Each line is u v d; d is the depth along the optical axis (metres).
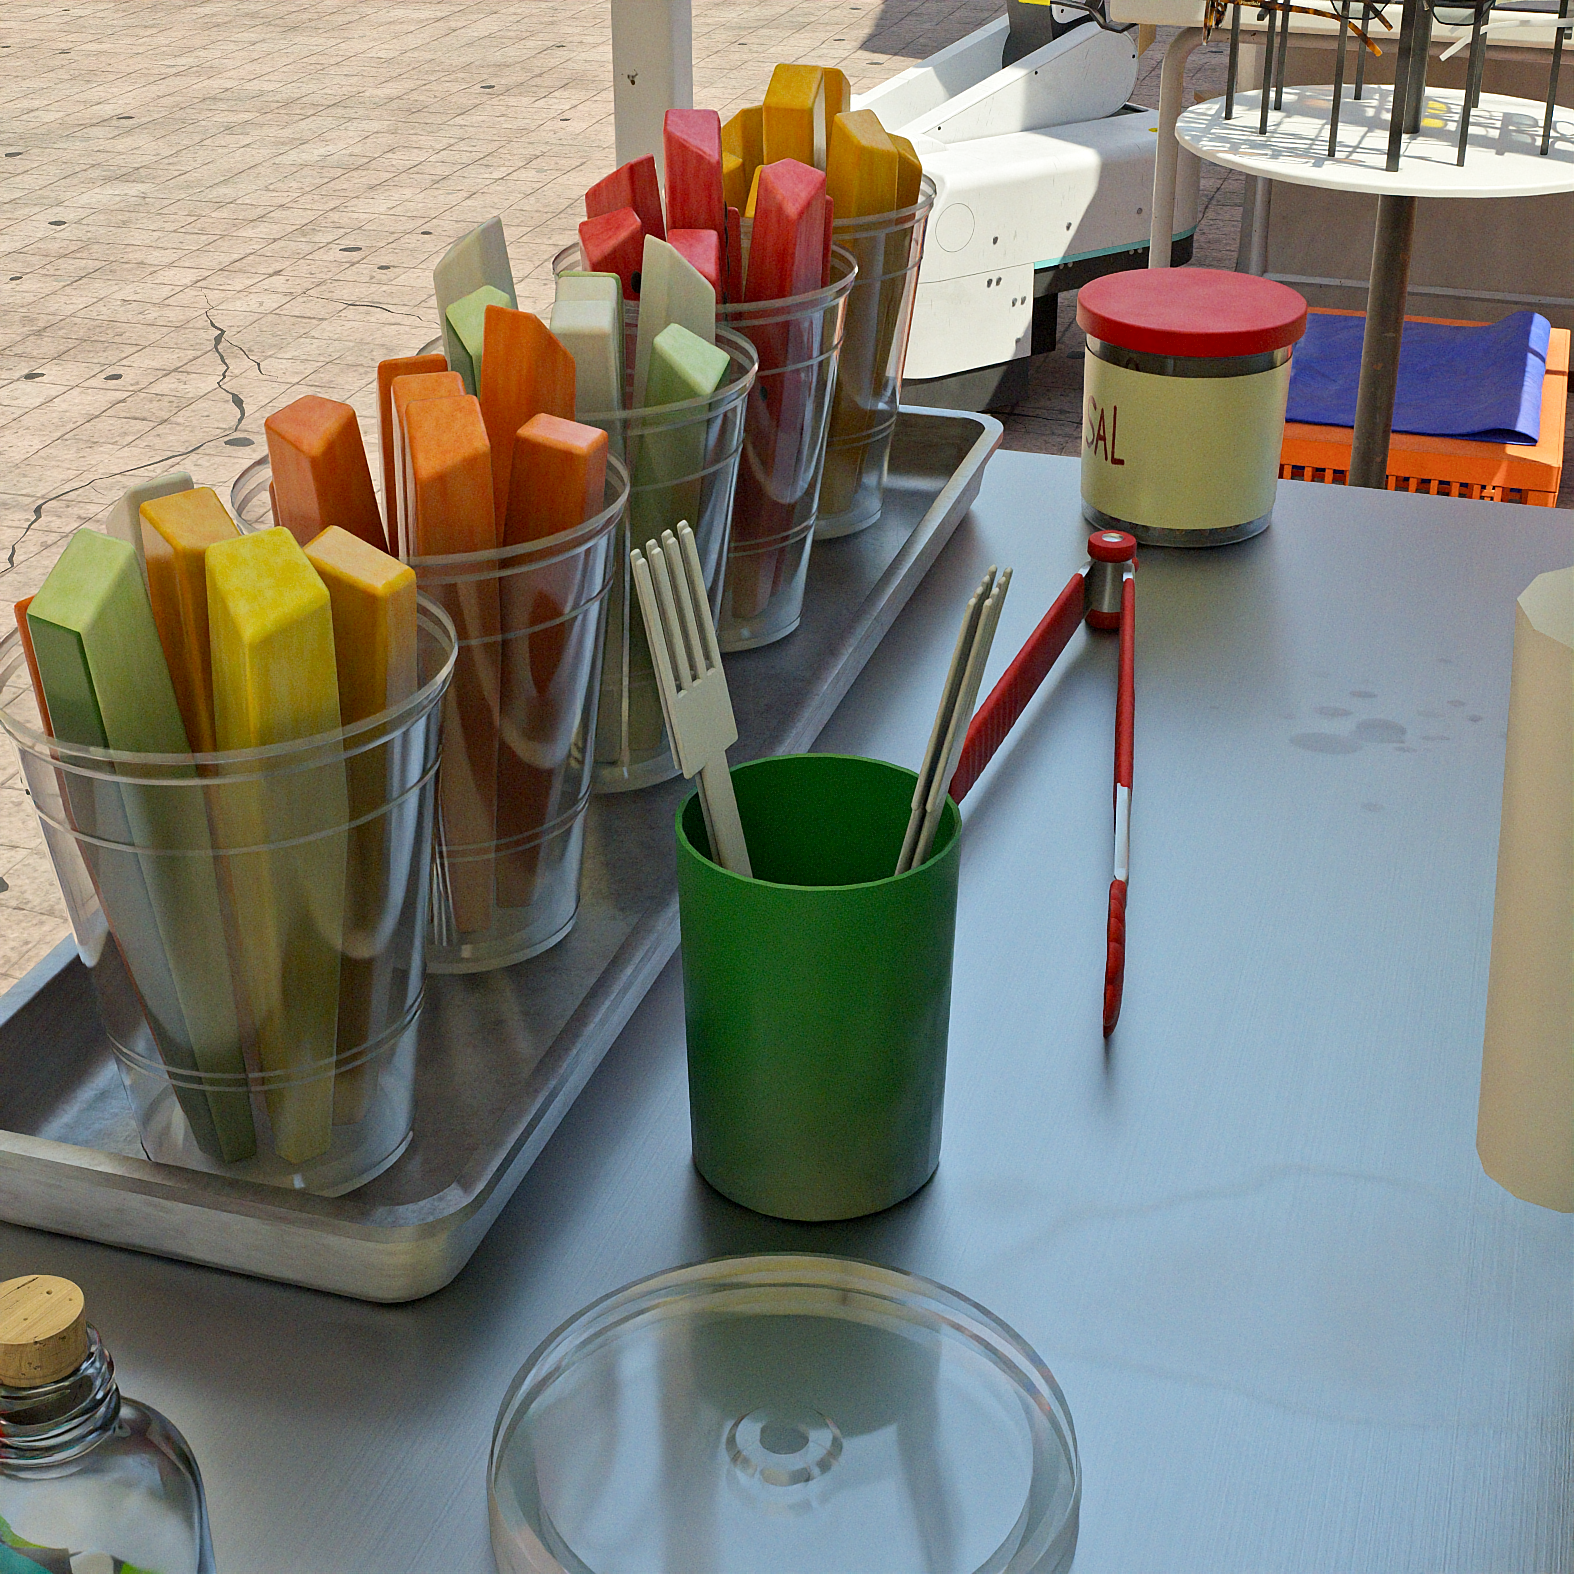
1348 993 0.601
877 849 0.535
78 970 0.562
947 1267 0.507
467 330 0.630
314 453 0.527
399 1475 0.453
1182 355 0.821
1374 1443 0.460
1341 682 0.761
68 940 0.567
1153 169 3.369
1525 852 0.163
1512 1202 0.526
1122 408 0.845
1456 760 0.713
